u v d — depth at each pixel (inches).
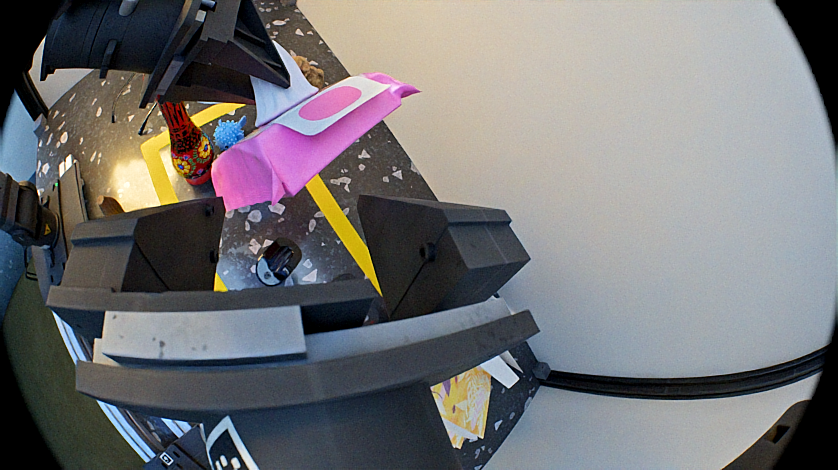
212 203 3.52
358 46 18.60
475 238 2.81
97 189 8.58
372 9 15.28
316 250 17.02
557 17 8.80
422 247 3.03
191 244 2.76
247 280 14.24
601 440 14.47
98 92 7.85
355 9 16.14
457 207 3.13
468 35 12.63
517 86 12.82
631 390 15.65
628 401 15.90
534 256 19.01
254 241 14.96
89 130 7.75
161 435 7.79
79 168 7.28
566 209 15.04
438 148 19.81
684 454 7.02
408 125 20.51
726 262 7.69
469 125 16.69
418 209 3.32
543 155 14.25
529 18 9.77
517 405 23.18
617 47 7.76
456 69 14.69
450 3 11.80
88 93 7.01
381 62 18.22
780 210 3.62
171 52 3.00
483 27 11.73
